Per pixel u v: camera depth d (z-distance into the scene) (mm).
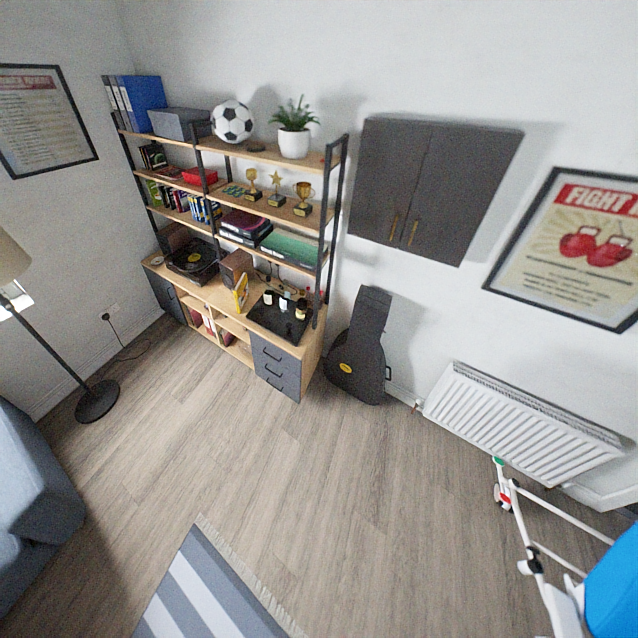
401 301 1379
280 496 1361
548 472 1278
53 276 1532
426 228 1023
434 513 1315
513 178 869
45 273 1492
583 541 1241
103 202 1679
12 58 1168
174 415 1679
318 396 1788
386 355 1655
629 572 772
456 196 910
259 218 1530
